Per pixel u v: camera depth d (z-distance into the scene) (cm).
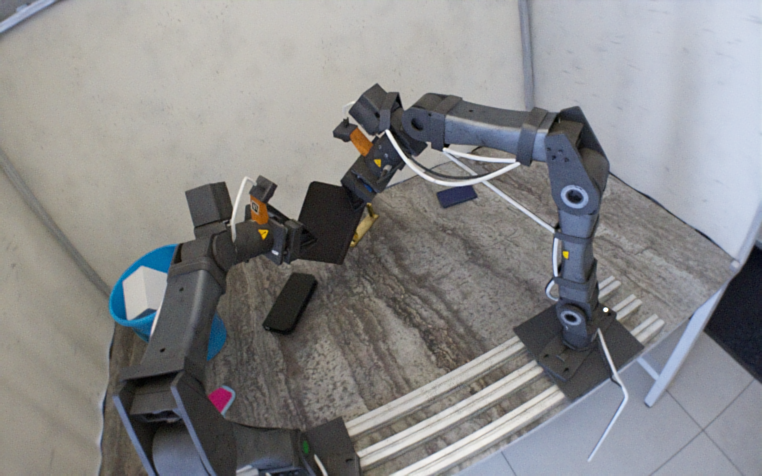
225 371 89.5
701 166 78.5
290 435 54.1
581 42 100.2
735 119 66.0
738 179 69.8
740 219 71.6
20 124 81.3
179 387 32.4
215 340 92.0
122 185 100.2
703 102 71.8
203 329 41.6
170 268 47.9
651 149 92.3
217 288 48.3
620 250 88.6
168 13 84.0
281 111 107.5
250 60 97.6
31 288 79.5
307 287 102.2
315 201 78.5
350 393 78.7
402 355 83.1
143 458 32.3
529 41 120.3
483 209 113.0
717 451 98.5
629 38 84.2
